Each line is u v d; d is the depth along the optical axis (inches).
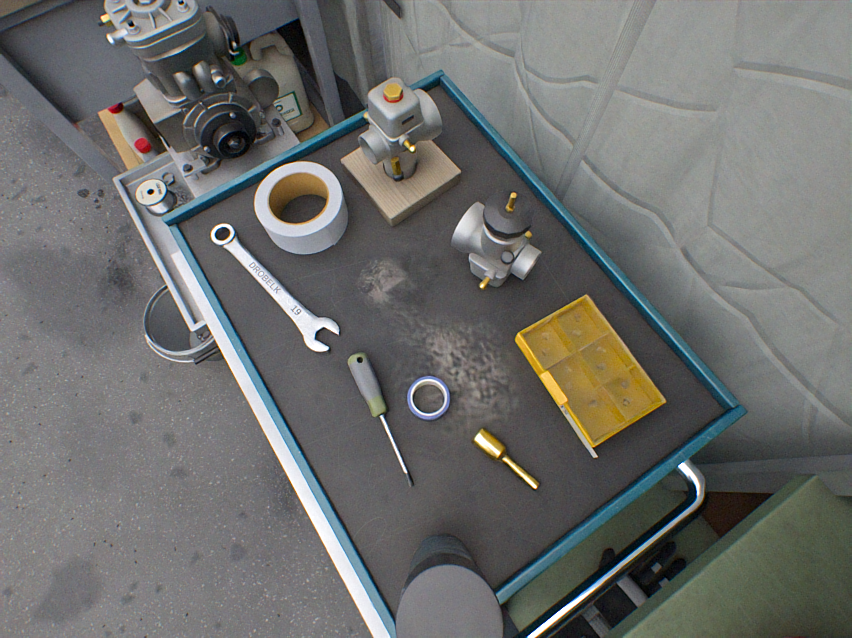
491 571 19.38
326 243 24.15
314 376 22.29
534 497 20.30
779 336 22.22
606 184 26.67
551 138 28.89
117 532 50.26
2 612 47.94
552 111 27.29
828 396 21.56
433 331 22.92
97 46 36.74
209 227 25.14
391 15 37.78
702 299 25.19
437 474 20.69
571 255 24.15
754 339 23.74
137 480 52.01
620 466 20.65
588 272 23.81
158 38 25.01
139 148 48.19
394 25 38.38
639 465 20.65
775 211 18.97
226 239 24.32
